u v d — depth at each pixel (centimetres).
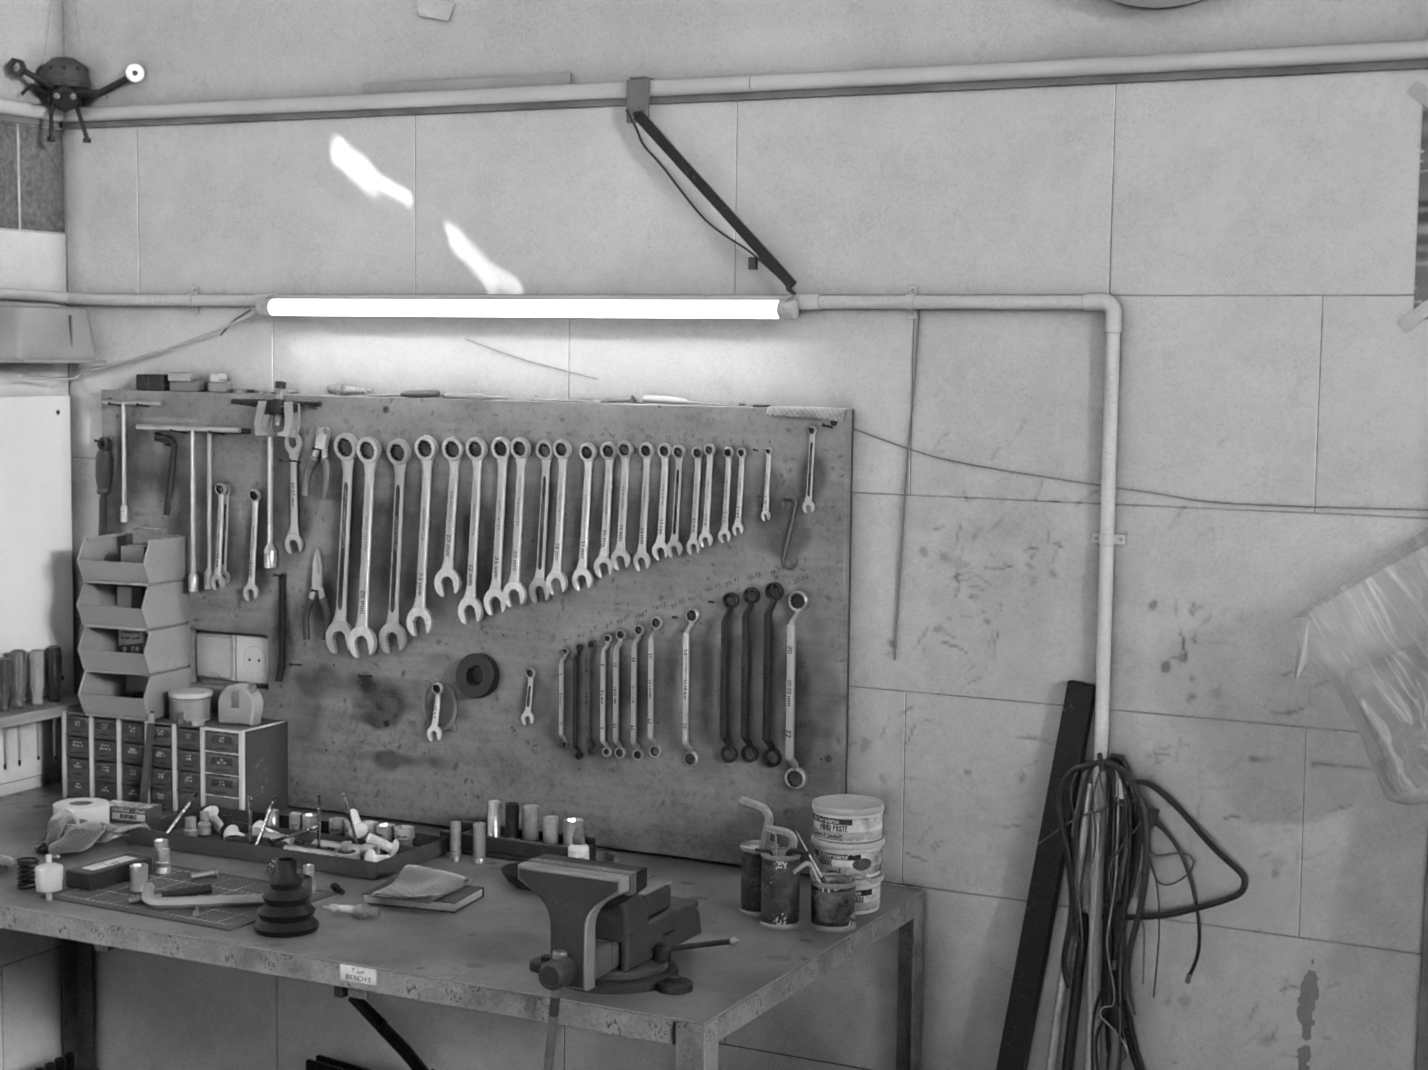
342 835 352.1
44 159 390.3
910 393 323.9
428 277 361.3
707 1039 263.1
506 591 350.8
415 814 367.1
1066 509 314.4
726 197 335.3
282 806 377.8
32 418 388.1
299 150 371.1
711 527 337.4
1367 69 290.3
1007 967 324.0
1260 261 299.2
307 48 370.2
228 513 379.5
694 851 343.2
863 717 331.5
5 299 381.6
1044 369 314.3
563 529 346.7
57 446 394.0
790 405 333.0
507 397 353.8
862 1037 335.7
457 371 360.1
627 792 348.0
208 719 377.6
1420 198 289.0
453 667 361.3
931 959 329.5
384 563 366.1
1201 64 299.0
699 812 342.3
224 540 379.5
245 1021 391.2
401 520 362.0
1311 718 300.8
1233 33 299.7
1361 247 293.0
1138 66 302.8
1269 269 298.7
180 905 310.6
